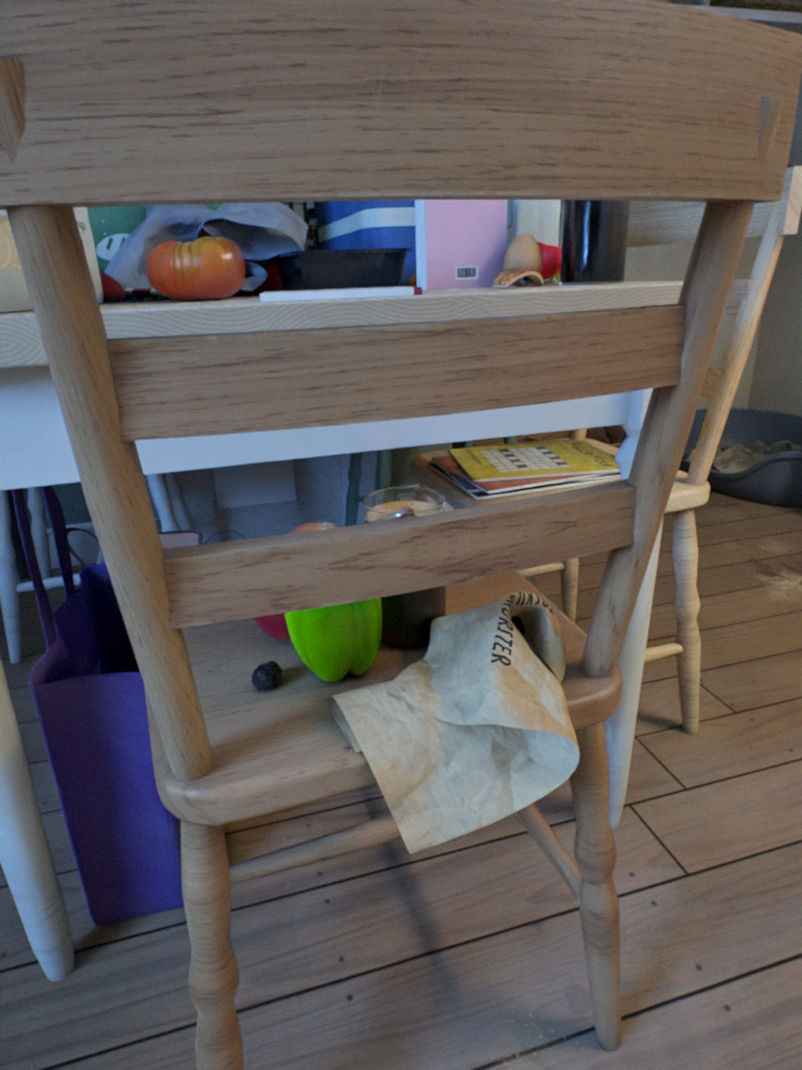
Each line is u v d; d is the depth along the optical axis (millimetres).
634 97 314
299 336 329
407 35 271
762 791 1037
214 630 654
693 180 346
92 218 964
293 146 274
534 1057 699
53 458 607
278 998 766
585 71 300
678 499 1001
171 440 630
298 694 548
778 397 2749
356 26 265
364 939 830
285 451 663
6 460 597
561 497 457
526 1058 698
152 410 328
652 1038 712
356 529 414
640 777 1075
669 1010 738
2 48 249
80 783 787
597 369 392
